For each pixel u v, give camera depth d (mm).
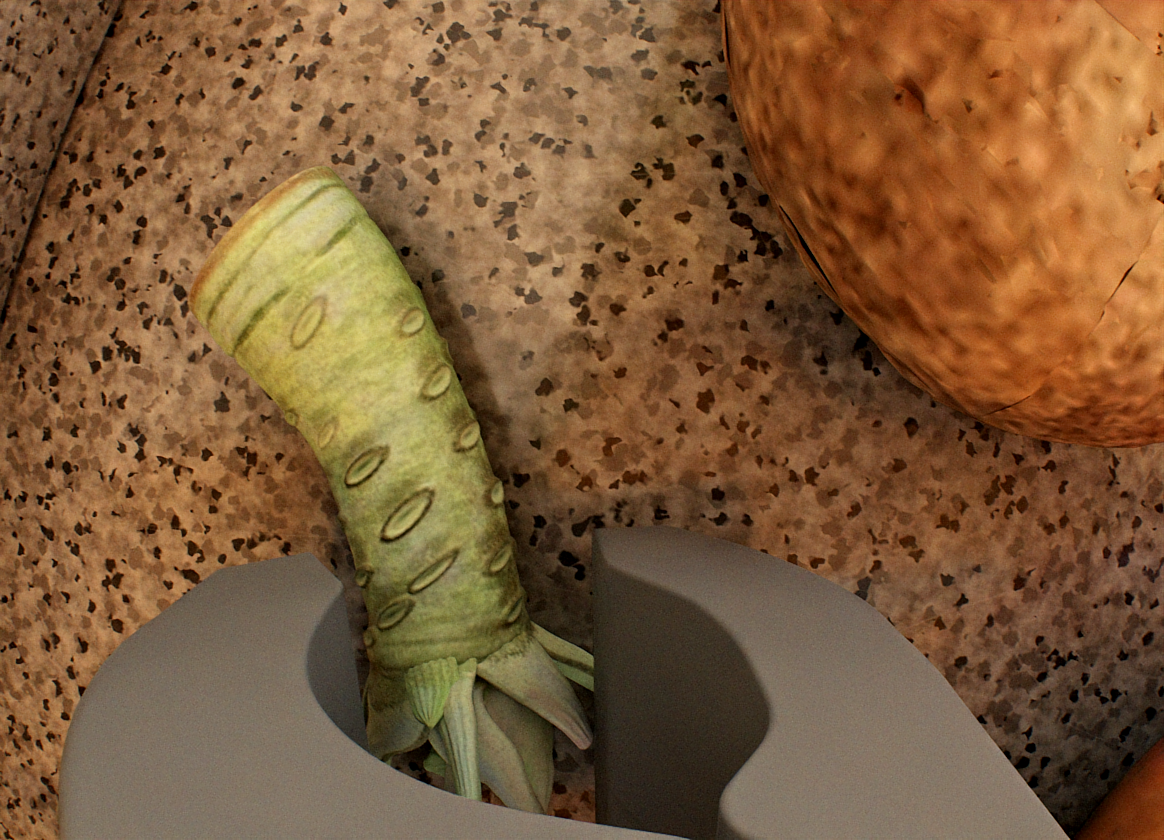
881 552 151
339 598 102
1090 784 146
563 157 155
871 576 151
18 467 168
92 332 165
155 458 164
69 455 166
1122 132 77
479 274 157
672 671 98
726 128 153
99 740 64
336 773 62
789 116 102
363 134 159
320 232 130
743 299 153
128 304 164
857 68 90
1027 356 95
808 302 152
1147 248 80
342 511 138
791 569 101
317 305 129
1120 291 84
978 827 51
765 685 73
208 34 162
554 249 156
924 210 92
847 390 151
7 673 169
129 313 164
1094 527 146
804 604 88
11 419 168
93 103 165
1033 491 148
